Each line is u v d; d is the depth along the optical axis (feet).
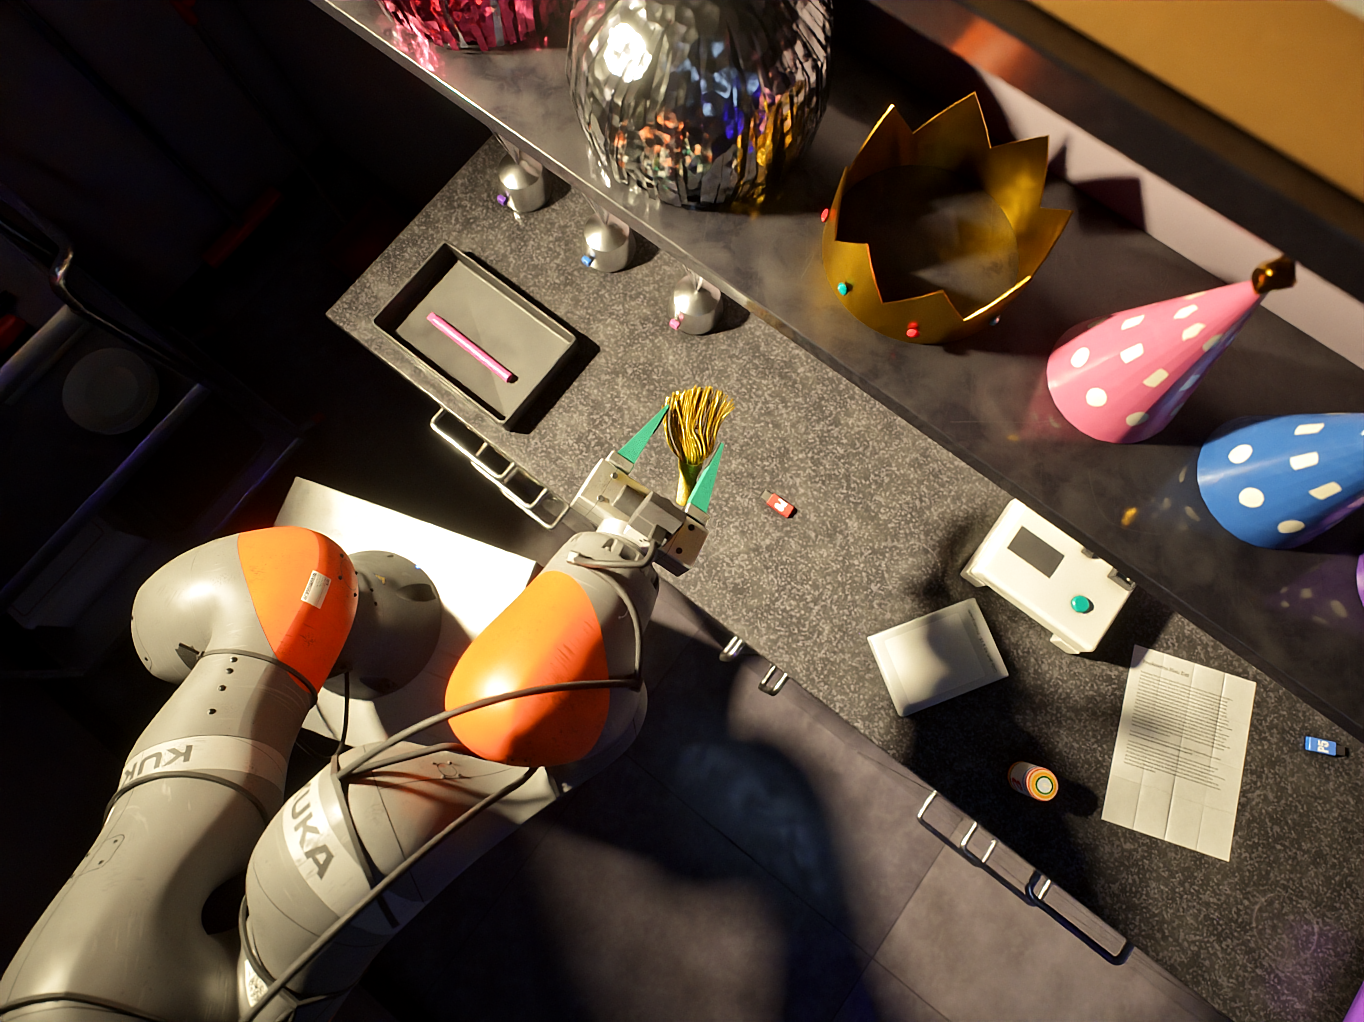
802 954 5.692
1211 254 1.966
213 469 6.007
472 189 3.764
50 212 5.256
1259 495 1.751
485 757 1.804
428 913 5.762
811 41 1.755
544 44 2.166
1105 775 3.164
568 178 2.116
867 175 2.065
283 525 4.025
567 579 1.956
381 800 1.755
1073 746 3.190
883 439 3.480
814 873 5.812
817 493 3.427
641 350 3.578
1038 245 1.900
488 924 5.744
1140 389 1.735
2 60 4.494
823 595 3.329
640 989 5.646
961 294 1.995
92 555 5.430
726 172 1.895
